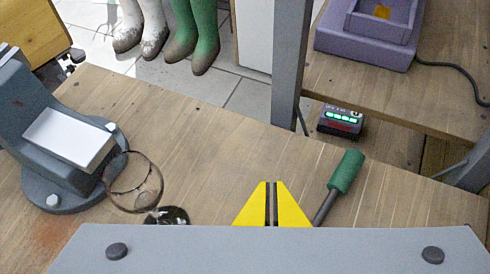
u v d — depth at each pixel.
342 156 0.460
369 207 0.417
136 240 0.101
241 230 0.103
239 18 1.539
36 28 1.463
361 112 0.495
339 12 0.538
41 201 0.417
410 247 0.094
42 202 0.417
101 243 0.100
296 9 0.363
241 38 1.629
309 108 1.655
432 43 0.555
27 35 1.446
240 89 1.744
